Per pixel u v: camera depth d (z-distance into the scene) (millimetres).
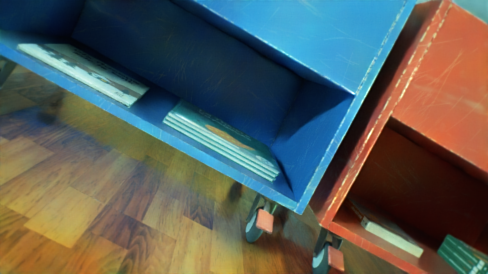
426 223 1326
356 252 1196
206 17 984
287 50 741
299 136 1004
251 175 800
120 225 635
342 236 808
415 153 1284
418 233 1244
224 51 1209
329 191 830
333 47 743
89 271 498
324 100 939
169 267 599
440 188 1307
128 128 1132
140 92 926
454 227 1332
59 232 537
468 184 1308
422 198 1311
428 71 756
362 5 732
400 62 786
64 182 666
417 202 1313
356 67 751
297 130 1049
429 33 743
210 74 1220
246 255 777
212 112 1240
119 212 671
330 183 844
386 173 1292
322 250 852
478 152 787
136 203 734
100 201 671
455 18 741
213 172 1175
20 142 714
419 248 917
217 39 1203
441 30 744
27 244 484
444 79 760
